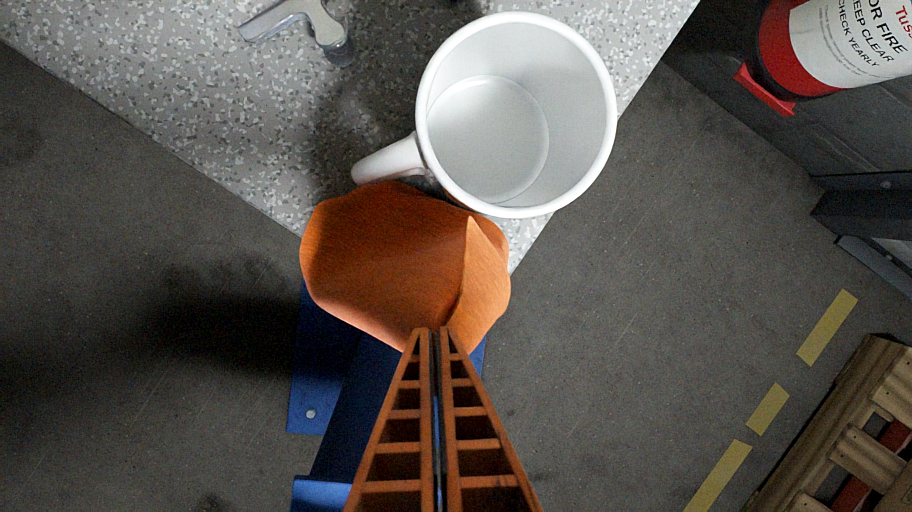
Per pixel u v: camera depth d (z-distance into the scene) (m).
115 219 1.224
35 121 1.193
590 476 1.358
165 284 1.244
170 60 0.344
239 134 0.351
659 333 1.337
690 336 1.344
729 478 1.385
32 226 1.213
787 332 1.360
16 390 1.242
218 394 1.275
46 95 1.190
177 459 1.282
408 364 0.162
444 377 0.156
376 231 0.355
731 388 1.364
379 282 0.261
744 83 0.760
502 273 0.239
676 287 1.330
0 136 1.191
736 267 1.336
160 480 1.284
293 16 0.341
